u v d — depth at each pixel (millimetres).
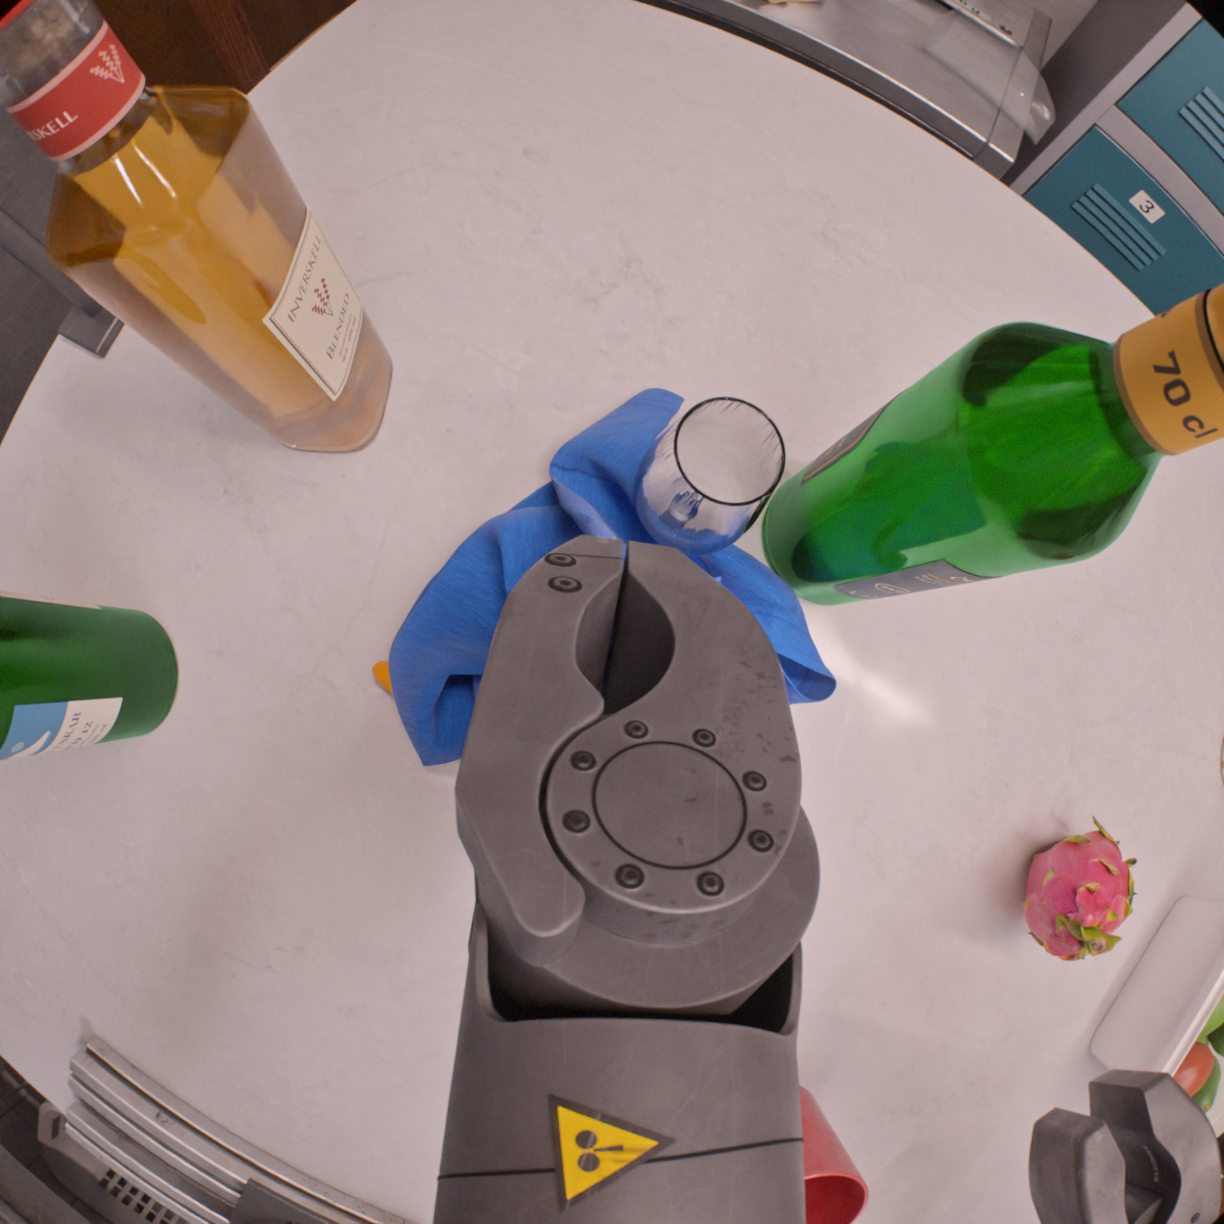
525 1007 115
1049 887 293
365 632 334
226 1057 314
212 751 325
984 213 374
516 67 357
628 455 291
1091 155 442
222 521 332
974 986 346
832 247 362
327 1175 313
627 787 110
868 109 373
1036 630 358
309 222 195
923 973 344
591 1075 80
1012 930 349
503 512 341
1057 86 499
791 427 353
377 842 329
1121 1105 161
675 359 351
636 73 362
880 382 359
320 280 217
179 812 322
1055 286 375
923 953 345
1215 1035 300
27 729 197
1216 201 354
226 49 829
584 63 360
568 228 351
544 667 130
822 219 363
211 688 327
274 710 329
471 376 344
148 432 330
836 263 361
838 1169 242
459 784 106
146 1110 275
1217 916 304
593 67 360
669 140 359
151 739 323
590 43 361
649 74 362
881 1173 336
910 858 347
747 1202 66
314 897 325
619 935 101
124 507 327
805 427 354
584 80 359
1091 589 363
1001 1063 345
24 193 531
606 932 102
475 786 106
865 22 443
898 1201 335
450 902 330
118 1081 281
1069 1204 133
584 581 160
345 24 352
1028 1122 344
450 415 342
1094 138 417
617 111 358
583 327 349
